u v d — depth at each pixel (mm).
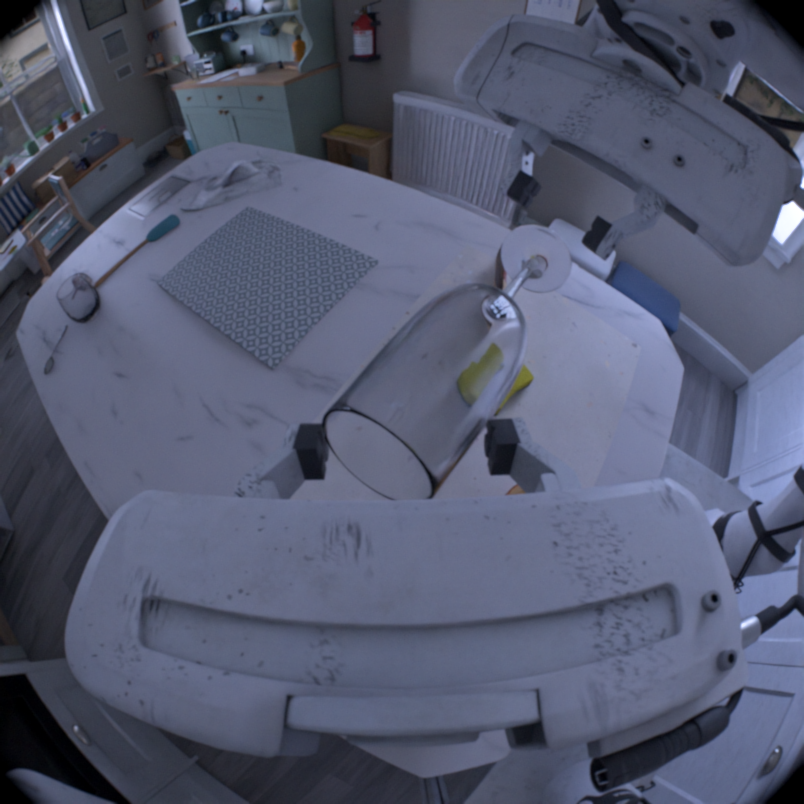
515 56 135
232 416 506
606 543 84
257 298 588
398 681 63
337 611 75
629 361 561
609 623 68
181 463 473
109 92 1702
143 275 634
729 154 89
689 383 1603
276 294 591
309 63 1318
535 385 535
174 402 513
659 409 524
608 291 629
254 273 614
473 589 78
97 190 2112
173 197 761
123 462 468
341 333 567
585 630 68
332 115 1726
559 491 101
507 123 176
